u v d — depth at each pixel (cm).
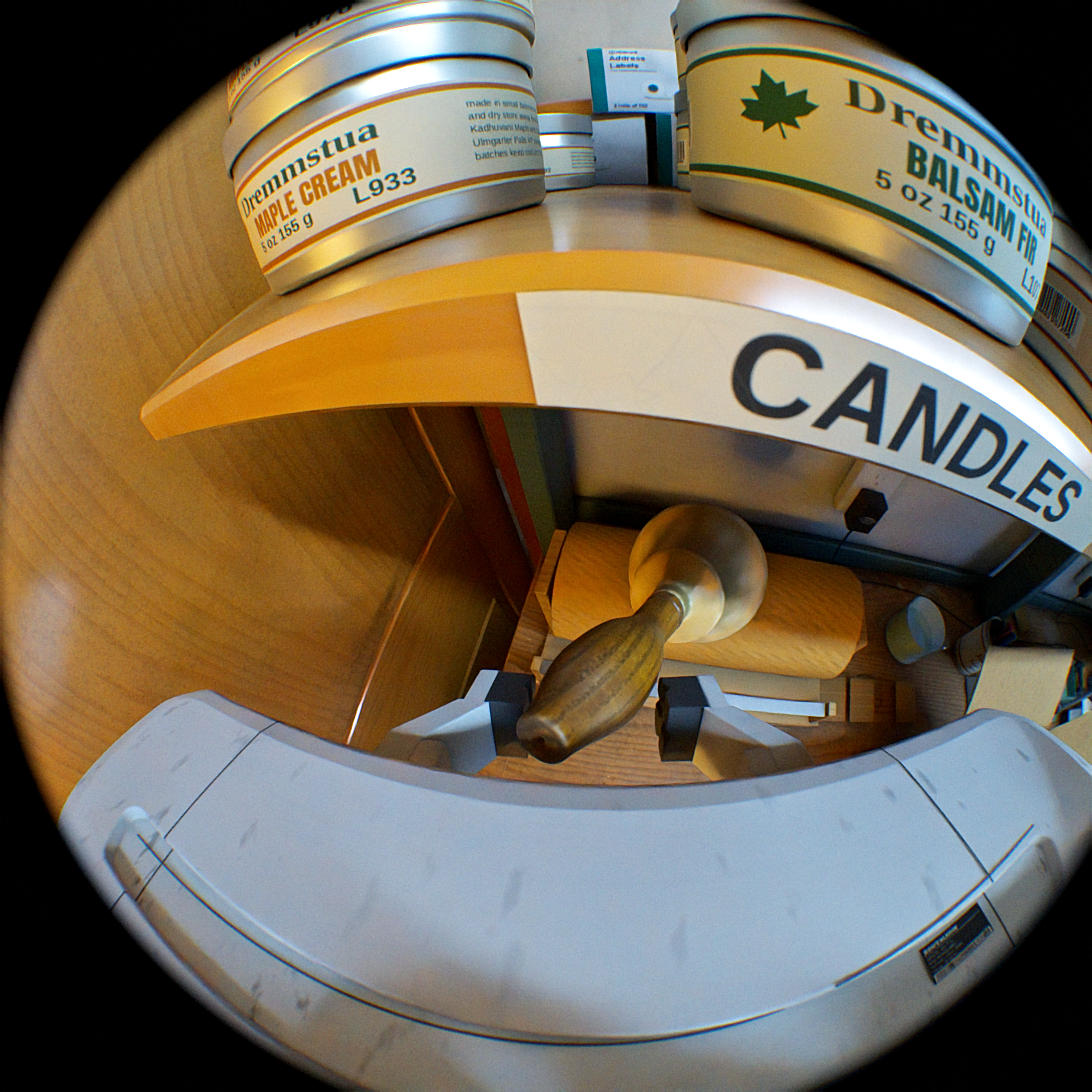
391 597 40.8
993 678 19.4
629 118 11.3
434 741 6.3
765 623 35.9
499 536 68.4
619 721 7.8
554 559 44.4
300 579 26.3
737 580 17.0
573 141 9.6
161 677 12.2
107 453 7.3
